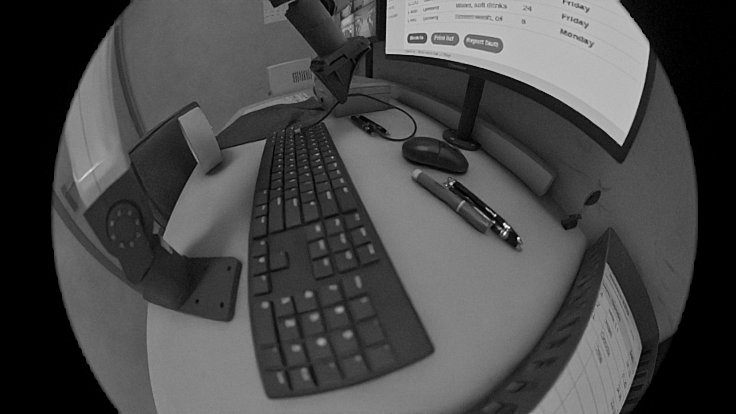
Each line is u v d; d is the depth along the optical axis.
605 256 0.087
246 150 0.332
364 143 0.324
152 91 0.445
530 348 0.100
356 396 0.091
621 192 0.099
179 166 0.254
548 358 0.065
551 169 0.216
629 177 0.078
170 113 0.691
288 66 0.669
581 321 0.062
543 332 0.106
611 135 0.060
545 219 0.206
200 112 0.200
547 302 0.126
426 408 0.082
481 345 0.113
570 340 0.058
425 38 0.237
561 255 0.162
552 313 0.117
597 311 0.078
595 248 0.131
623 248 0.087
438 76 0.409
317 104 0.481
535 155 0.242
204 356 0.087
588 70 0.051
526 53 0.109
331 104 0.404
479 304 0.138
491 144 0.305
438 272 0.162
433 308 0.139
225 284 0.133
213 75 0.744
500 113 0.296
